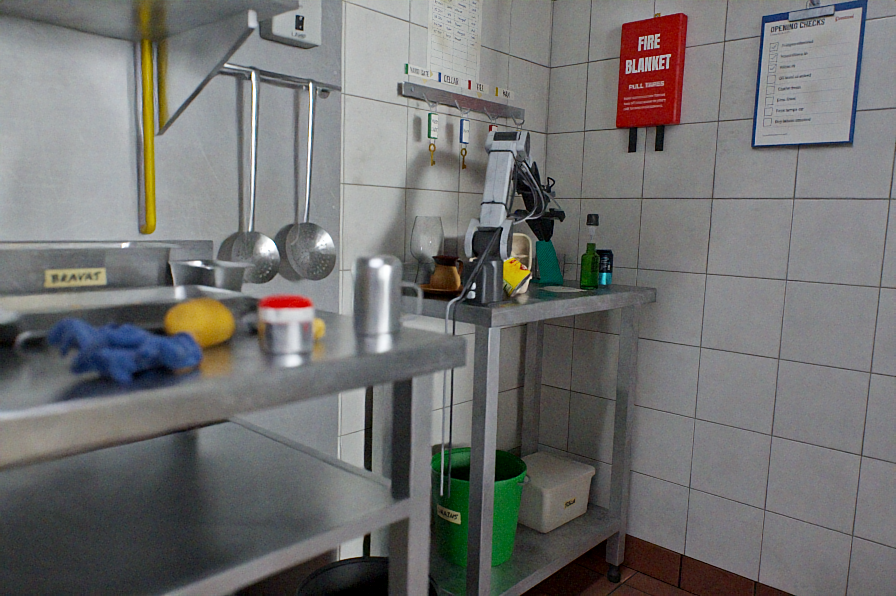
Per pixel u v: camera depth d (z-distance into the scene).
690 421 1.899
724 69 1.767
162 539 0.755
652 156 1.917
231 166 1.359
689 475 1.912
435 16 1.731
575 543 1.792
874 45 1.540
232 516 0.818
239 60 1.348
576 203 2.095
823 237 1.639
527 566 1.666
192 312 0.756
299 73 1.453
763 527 1.787
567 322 2.149
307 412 1.566
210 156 1.324
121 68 1.185
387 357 0.793
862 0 1.536
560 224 2.140
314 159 1.505
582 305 1.607
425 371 0.844
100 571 0.685
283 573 1.564
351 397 1.661
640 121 1.892
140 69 1.209
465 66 1.834
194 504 0.848
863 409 1.608
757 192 1.734
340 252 1.587
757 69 1.712
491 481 1.463
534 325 2.102
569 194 2.110
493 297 1.430
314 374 0.716
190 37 1.104
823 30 1.592
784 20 1.647
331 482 0.931
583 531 1.863
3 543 0.736
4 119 1.065
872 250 1.572
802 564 1.725
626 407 1.908
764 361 1.752
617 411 1.929
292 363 0.709
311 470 0.972
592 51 2.020
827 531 1.680
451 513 1.636
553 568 1.699
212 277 1.137
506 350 2.112
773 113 1.679
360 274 0.899
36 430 0.524
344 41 1.532
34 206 1.109
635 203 1.963
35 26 1.083
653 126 1.896
